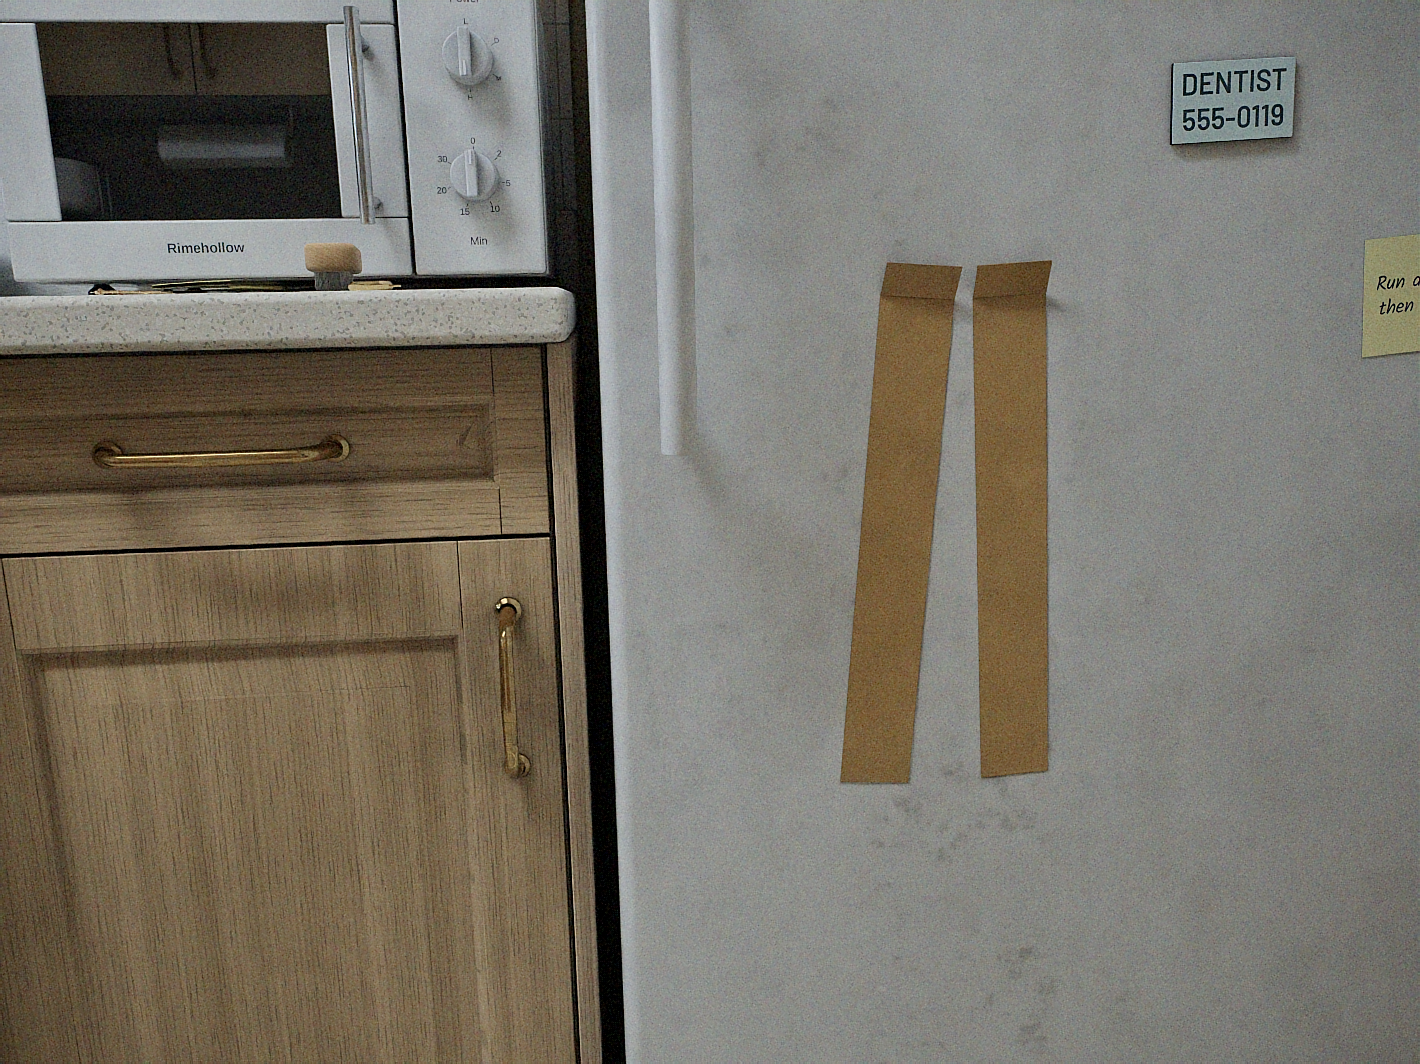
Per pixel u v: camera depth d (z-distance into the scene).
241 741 0.836
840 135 0.660
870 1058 0.797
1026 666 0.744
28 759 0.822
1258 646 0.758
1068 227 0.685
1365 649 0.767
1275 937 0.809
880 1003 0.788
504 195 0.924
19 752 0.820
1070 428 0.712
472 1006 0.909
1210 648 0.755
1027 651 0.741
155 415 0.784
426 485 0.810
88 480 0.791
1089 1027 0.810
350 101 0.897
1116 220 0.687
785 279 0.675
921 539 0.717
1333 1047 0.835
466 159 0.884
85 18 0.866
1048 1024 0.806
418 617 0.829
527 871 0.880
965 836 0.767
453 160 0.914
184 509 0.795
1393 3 0.676
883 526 0.713
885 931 0.776
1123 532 0.731
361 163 0.867
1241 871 0.795
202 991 0.875
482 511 0.817
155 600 0.807
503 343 0.812
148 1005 0.873
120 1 0.866
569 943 0.898
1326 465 0.735
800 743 0.740
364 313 0.741
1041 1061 0.812
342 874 0.866
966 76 0.660
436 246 0.927
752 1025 0.781
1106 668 0.751
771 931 0.767
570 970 0.903
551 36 1.302
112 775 0.832
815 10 0.644
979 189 0.675
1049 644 0.743
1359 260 0.708
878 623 0.727
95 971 0.869
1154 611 0.745
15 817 0.830
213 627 0.815
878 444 0.701
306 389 0.786
